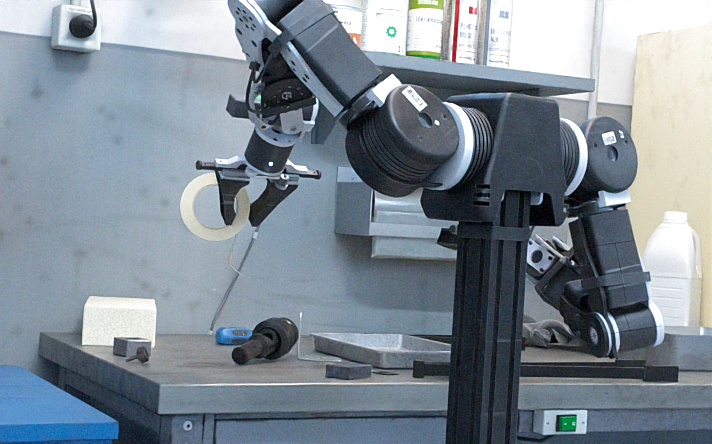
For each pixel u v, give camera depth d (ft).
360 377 6.143
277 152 5.557
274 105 5.270
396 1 8.000
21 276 7.478
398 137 4.703
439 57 8.263
